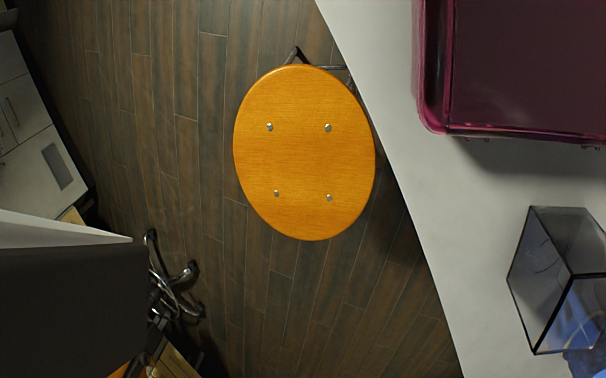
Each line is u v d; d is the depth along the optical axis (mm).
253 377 2099
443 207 218
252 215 1342
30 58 1336
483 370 291
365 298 1376
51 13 1162
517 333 252
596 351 182
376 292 1339
